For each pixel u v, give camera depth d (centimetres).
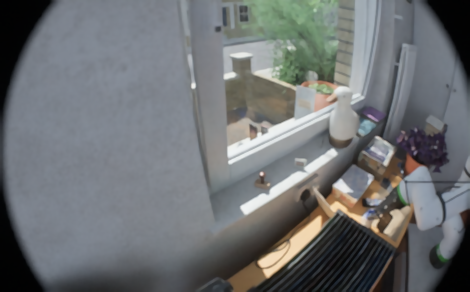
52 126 30.1
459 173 121.4
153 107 42.9
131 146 43.8
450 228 58.2
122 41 32.1
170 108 45.5
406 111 165.2
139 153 45.8
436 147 81.7
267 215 94.7
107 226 48.5
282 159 101.9
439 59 109.5
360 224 59.7
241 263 107.4
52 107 28.6
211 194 86.2
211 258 86.5
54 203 35.9
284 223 111.4
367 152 110.4
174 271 76.1
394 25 92.3
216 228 73.8
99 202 44.2
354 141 110.7
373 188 104.7
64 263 42.7
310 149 106.7
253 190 87.6
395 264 96.7
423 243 76.2
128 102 39.0
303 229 90.7
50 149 31.4
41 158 30.5
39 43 20.9
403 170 111.5
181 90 44.9
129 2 28.6
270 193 85.7
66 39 24.6
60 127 31.4
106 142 39.7
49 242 37.4
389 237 78.1
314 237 59.4
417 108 152.2
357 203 98.3
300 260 57.0
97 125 36.8
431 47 111.7
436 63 114.3
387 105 136.0
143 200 52.3
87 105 33.6
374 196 100.1
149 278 69.4
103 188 43.6
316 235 59.9
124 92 37.5
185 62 54.7
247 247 100.5
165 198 56.4
